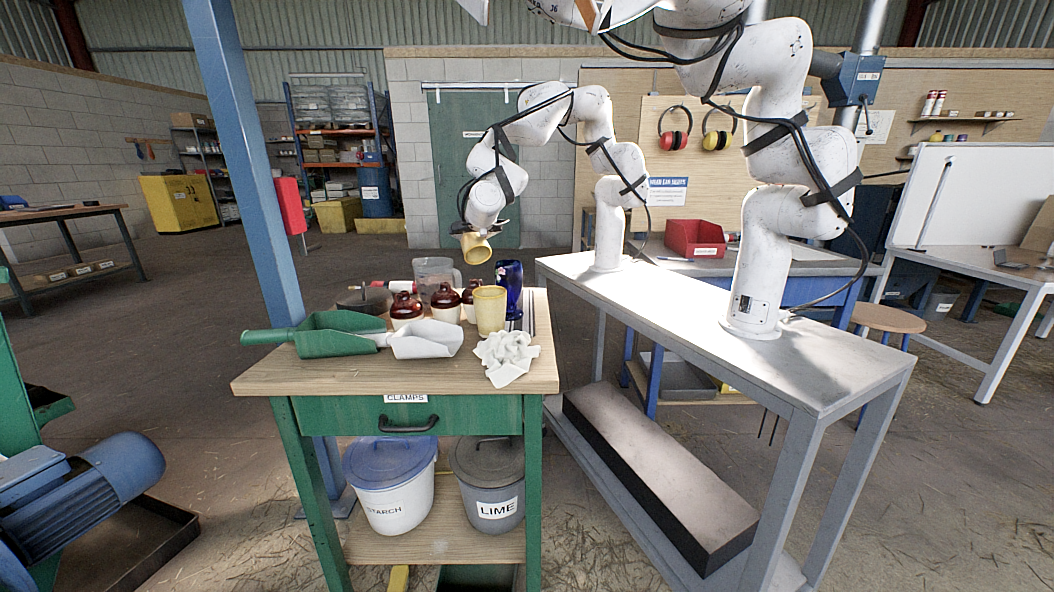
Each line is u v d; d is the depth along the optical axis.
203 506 1.304
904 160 3.416
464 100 4.498
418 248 5.216
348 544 0.996
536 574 0.911
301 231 1.079
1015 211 2.218
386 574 1.086
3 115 4.394
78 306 3.147
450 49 4.342
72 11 8.047
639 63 3.097
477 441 1.021
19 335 2.614
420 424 0.749
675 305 0.900
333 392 0.667
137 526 1.228
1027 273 1.701
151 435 1.646
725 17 0.481
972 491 1.346
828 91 2.533
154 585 1.057
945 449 1.544
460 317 0.934
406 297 0.797
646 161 1.629
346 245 5.428
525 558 0.959
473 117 4.569
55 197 4.888
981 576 1.067
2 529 0.639
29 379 2.076
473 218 0.780
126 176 5.770
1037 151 2.096
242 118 0.880
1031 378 2.039
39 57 7.704
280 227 1.015
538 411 0.734
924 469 1.445
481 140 0.749
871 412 0.710
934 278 2.637
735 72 0.528
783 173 0.597
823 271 1.288
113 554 1.139
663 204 1.695
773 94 0.548
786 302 1.377
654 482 1.033
